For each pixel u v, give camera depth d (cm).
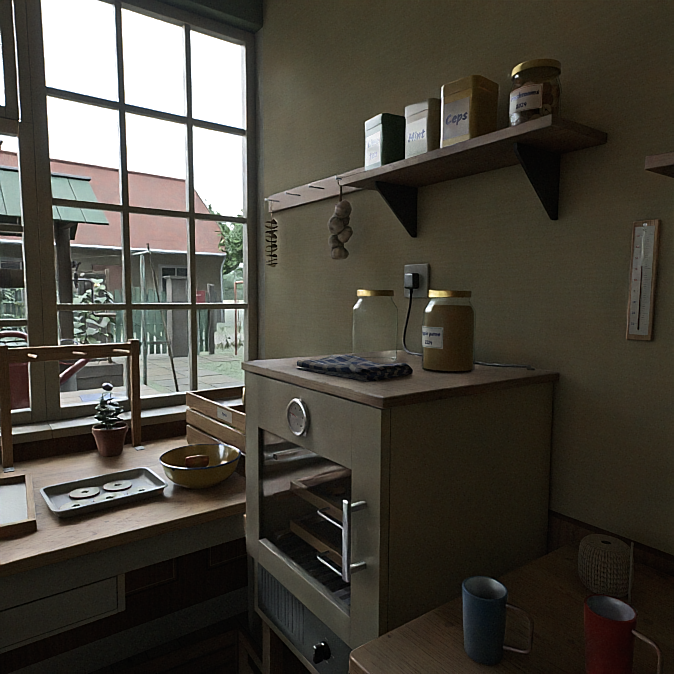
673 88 83.5
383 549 78.0
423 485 82.1
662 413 86.7
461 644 68.3
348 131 151.6
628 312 89.5
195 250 188.2
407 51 130.8
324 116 161.0
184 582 187.7
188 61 181.9
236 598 200.6
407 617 82.1
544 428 100.6
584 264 96.1
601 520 95.8
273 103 186.1
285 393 98.4
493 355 113.4
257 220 200.4
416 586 82.8
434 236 125.9
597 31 92.7
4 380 141.9
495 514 93.5
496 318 112.3
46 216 159.8
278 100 183.2
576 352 98.1
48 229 160.3
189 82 182.6
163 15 175.7
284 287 185.7
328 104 159.0
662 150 85.0
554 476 103.0
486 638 64.1
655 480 88.1
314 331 171.0
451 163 105.9
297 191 172.9
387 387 82.3
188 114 183.2
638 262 87.8
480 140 93.3
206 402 153.6
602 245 93.3
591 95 93.9
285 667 173.3
